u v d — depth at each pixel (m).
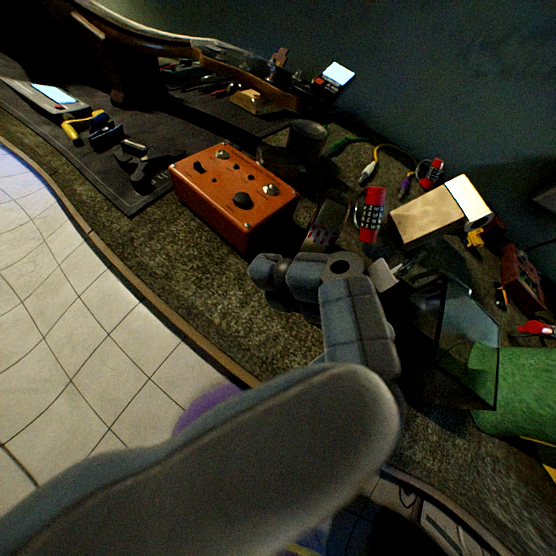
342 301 0.055
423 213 0.214
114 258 0.169
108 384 0.709
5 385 0.585
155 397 0.740
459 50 0.235
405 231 0.227
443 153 0.362
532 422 0.123
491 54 0.226
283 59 0.271
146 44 0.190
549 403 0.115
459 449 0.146
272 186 0.178
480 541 0.533
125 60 0.225
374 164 0.313
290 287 0.076
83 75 0.326
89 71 0.342
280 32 0.333
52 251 0.873
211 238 0.194
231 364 0.153
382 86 0.333
